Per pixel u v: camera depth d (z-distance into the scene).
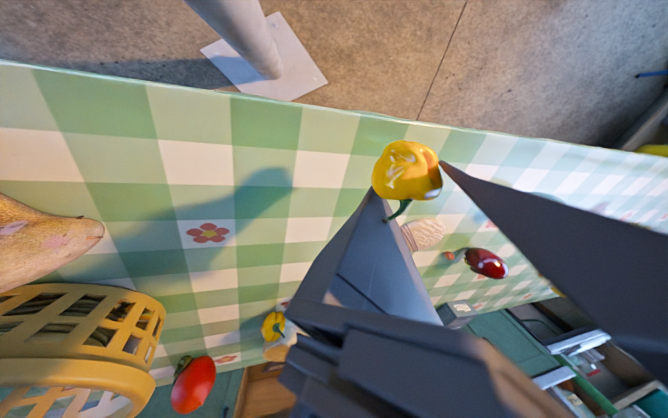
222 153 0.147
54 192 0.134
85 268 0.171
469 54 0.869
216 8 0.253
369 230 0.076
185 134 0.134
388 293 0.060
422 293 0.071
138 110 0.121
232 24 0.298
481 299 0.465
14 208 0.120
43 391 0.252
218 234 0.185
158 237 0.172
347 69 0.786
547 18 0.865
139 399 0.150
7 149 0.116
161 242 0.175
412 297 0.066
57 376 0.116
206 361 0.277
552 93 1.092
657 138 1.198
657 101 1.322
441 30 0.791
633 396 1.050
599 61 1.051
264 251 0.211
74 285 0.169
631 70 1.137
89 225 0.135
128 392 0.140
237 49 0.416
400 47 0.789
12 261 0.102
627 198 0.356
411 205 0.228
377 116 0.162
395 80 0.853
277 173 0.166
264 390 1.018
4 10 0.519
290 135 0.151
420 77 0.872
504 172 0.235
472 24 0.806
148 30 0.600
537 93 1.068
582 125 1.289
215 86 0.714
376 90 0.857
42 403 0.186
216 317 0.255
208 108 0.129
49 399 0.189
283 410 0.958
